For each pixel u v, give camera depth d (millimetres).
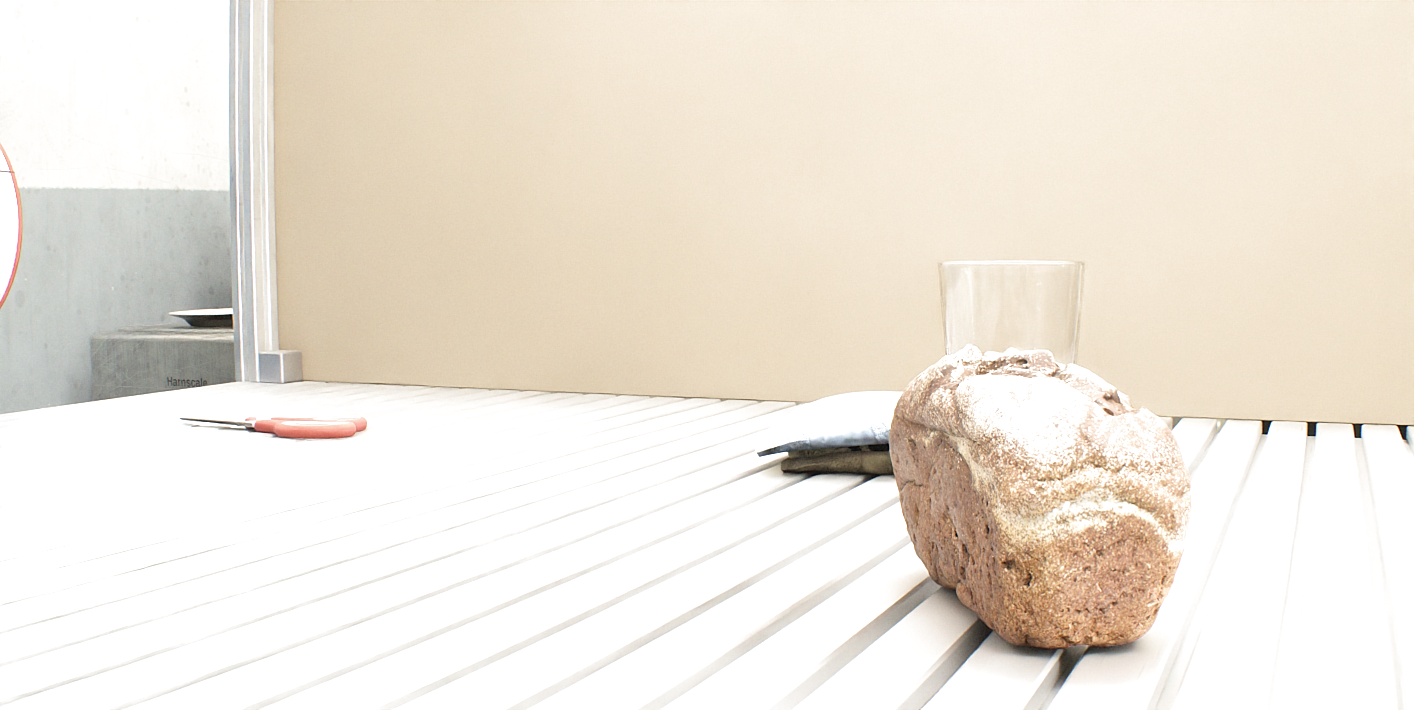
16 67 1937
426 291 1484
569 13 1373
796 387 1297
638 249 1361
